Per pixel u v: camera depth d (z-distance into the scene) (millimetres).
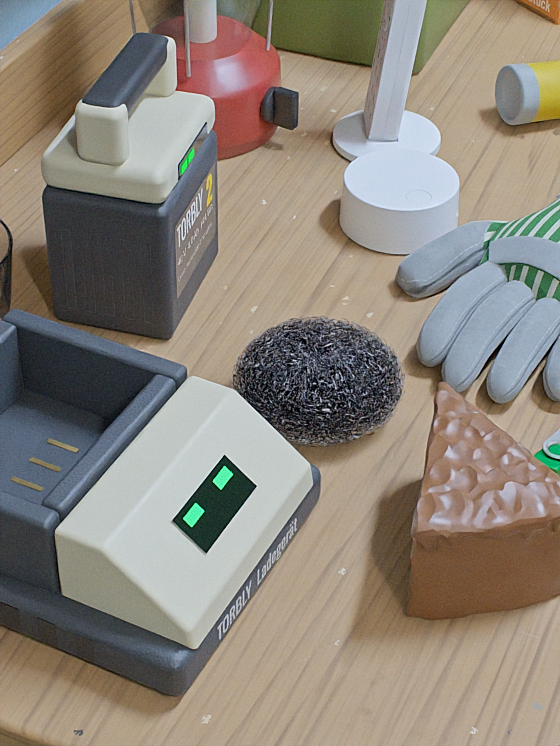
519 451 705
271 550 712
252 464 713
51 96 1060
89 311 871
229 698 672
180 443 697
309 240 958
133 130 835
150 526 664
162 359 741
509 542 681
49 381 777
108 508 663
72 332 757
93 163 810
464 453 703
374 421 793
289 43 1153
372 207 931
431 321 848
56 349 760
